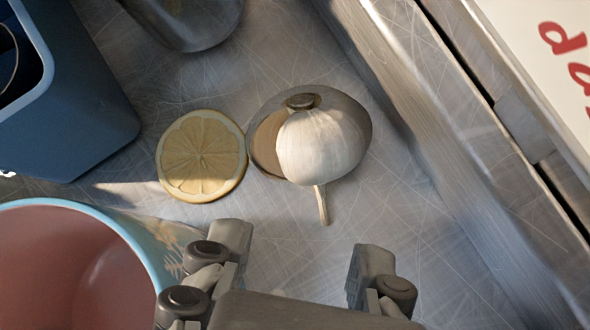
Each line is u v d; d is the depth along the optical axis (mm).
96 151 307
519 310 278
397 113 279
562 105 132
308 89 286
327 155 257
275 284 303
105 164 326
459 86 209
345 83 318
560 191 196
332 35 323
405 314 162
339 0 253
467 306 290
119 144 316
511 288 266
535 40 126
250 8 332
